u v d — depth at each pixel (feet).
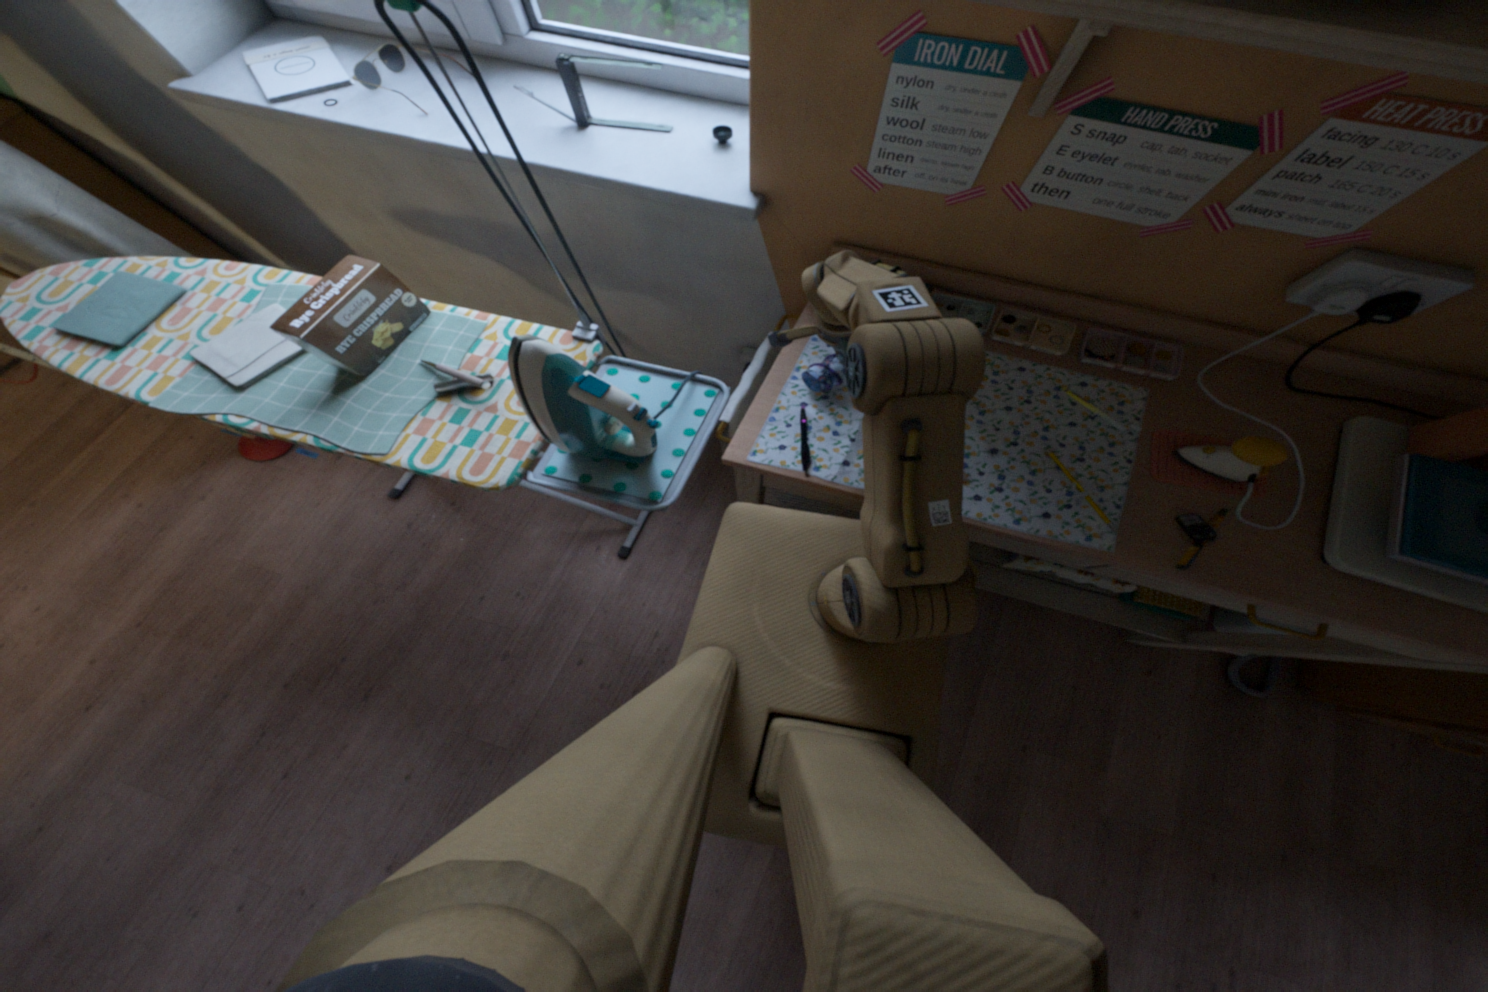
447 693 4.796
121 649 4.935
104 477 5.591
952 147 2.191
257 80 3.041
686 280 3.670
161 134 3.747
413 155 3.203
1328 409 2.694
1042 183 2.233
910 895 0.682
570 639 4.976
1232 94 1.749
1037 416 2.672
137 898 4.218
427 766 4.574
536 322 5.045
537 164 2.820
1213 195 2.087
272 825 4.407
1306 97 1.701
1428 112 1.646
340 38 3.221
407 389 2.650
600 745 0.450
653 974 0.234
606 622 5.036
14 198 3.116
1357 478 2.446
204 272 2.943
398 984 0.176
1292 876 4.287
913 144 2.226
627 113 2.965
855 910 0.670
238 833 4.385
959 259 2.781
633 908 0.249
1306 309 2.477
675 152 2.846
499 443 2.545
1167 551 2.411
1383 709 4.103
